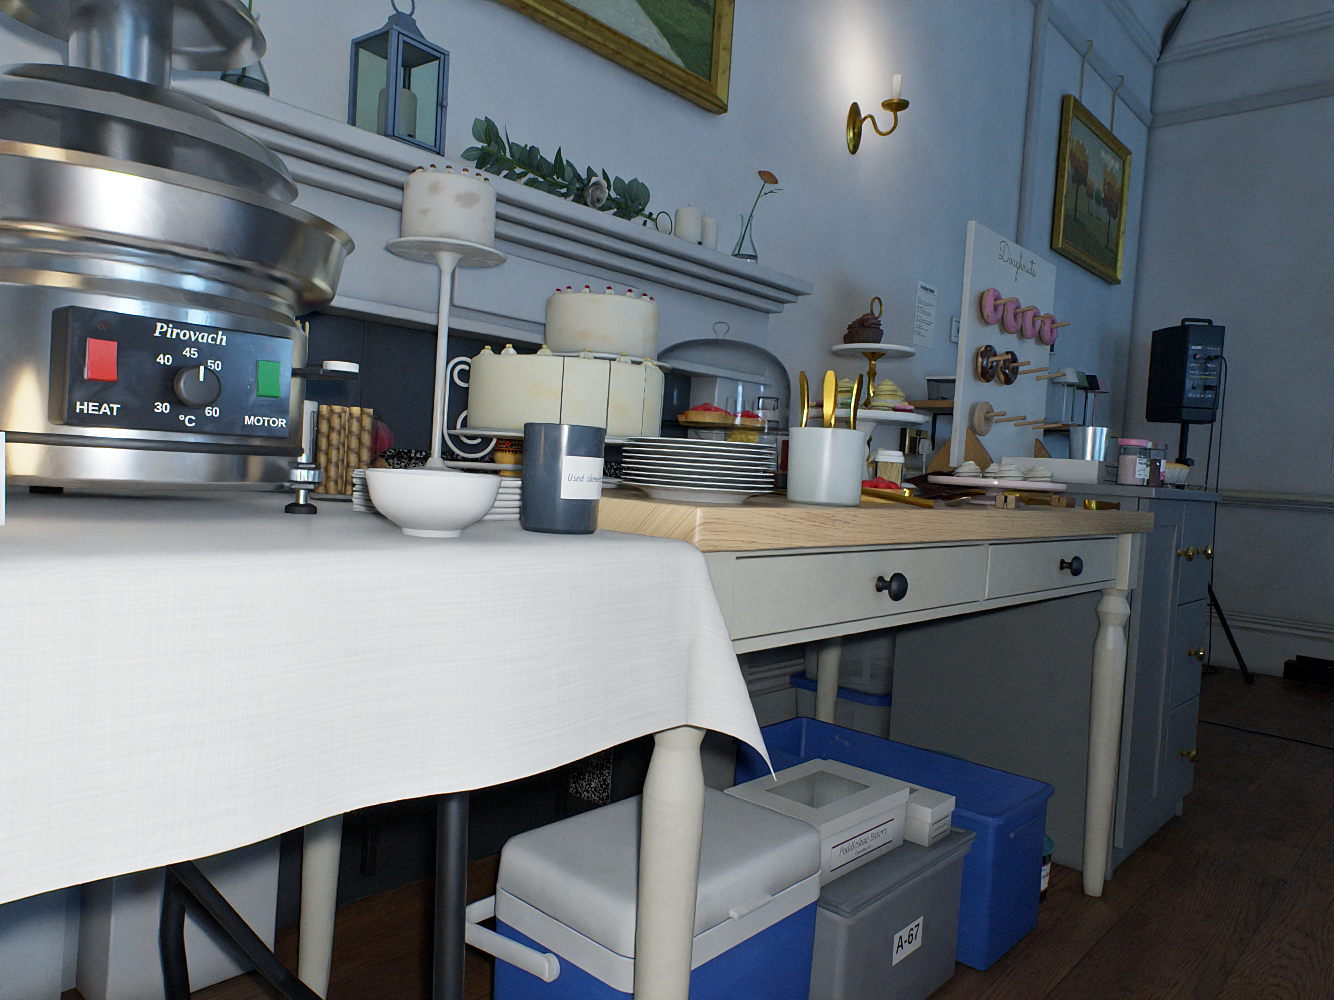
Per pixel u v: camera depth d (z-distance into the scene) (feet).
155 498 2.906
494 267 5.512
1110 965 5.265
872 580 3.670
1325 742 10.535
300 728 1.732
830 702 7.482
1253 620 14.540
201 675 1.592
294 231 2.332
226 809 1.620
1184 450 14.229
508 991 3.609
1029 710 6.771
